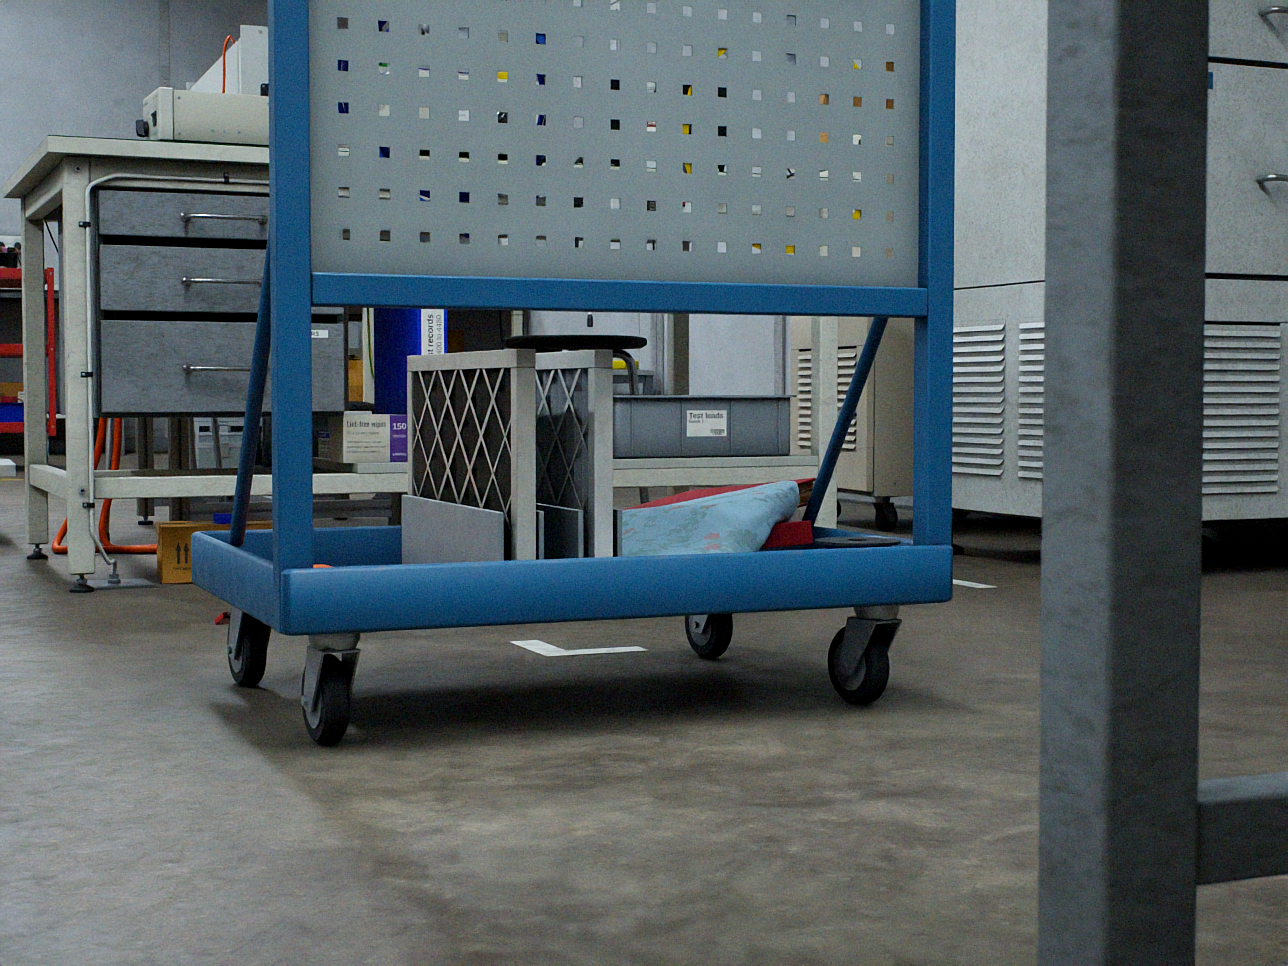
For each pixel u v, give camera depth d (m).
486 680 2.143
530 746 1.742
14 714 1.915
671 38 1.803
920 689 2.079
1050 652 0.648
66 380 3.077
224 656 2.338
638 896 1.223
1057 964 0.647
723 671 2.213
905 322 4.391
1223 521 3.351
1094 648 0.625
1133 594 0.621
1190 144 0.622
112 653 2.365
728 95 1.829
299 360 1.654
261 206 3.178
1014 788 1.558
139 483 3.119
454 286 1.707
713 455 3.591
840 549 1.870
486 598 1.722
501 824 1.427
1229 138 3.293
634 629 2.607
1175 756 0.631
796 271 1.867
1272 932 1.141
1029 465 3.487
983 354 3.631
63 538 4.241
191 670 2.220
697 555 1.807
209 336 3.152
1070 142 0.632
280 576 1.657
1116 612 0.619
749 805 1.493
